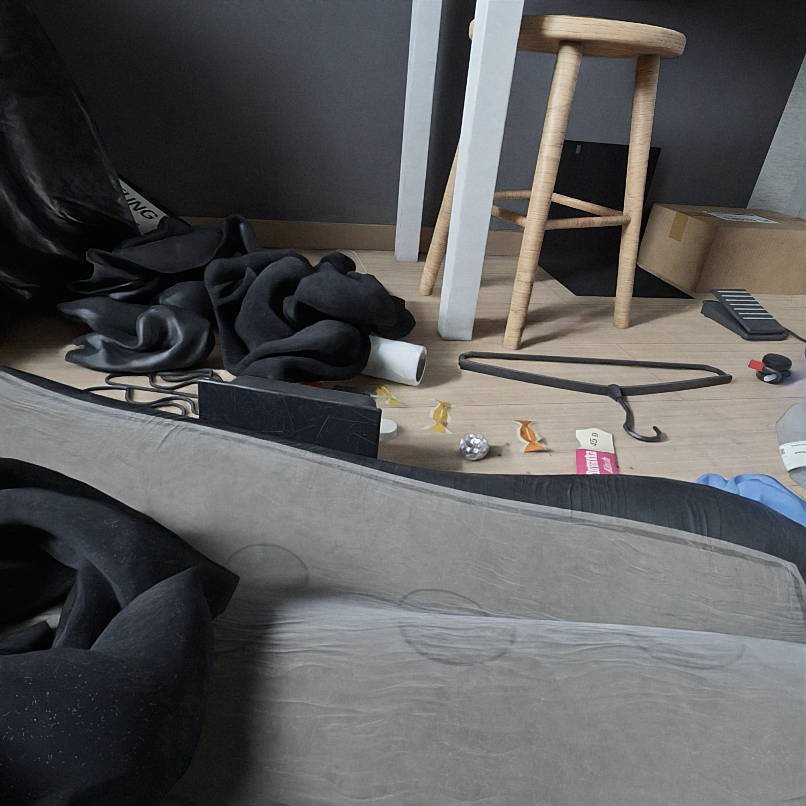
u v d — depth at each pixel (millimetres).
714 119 1335
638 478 426
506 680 264
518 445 646
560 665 272
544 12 1153
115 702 206
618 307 996
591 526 386
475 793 240
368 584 376
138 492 415
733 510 370
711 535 357
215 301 733
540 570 376
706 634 294
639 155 871
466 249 817
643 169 881
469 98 735
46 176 779
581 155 1290
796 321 1132
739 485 520
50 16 1011
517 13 674
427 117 1117
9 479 305
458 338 892
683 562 358
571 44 730
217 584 283
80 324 833
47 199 784
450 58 1165
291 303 700
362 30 1111
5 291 747
